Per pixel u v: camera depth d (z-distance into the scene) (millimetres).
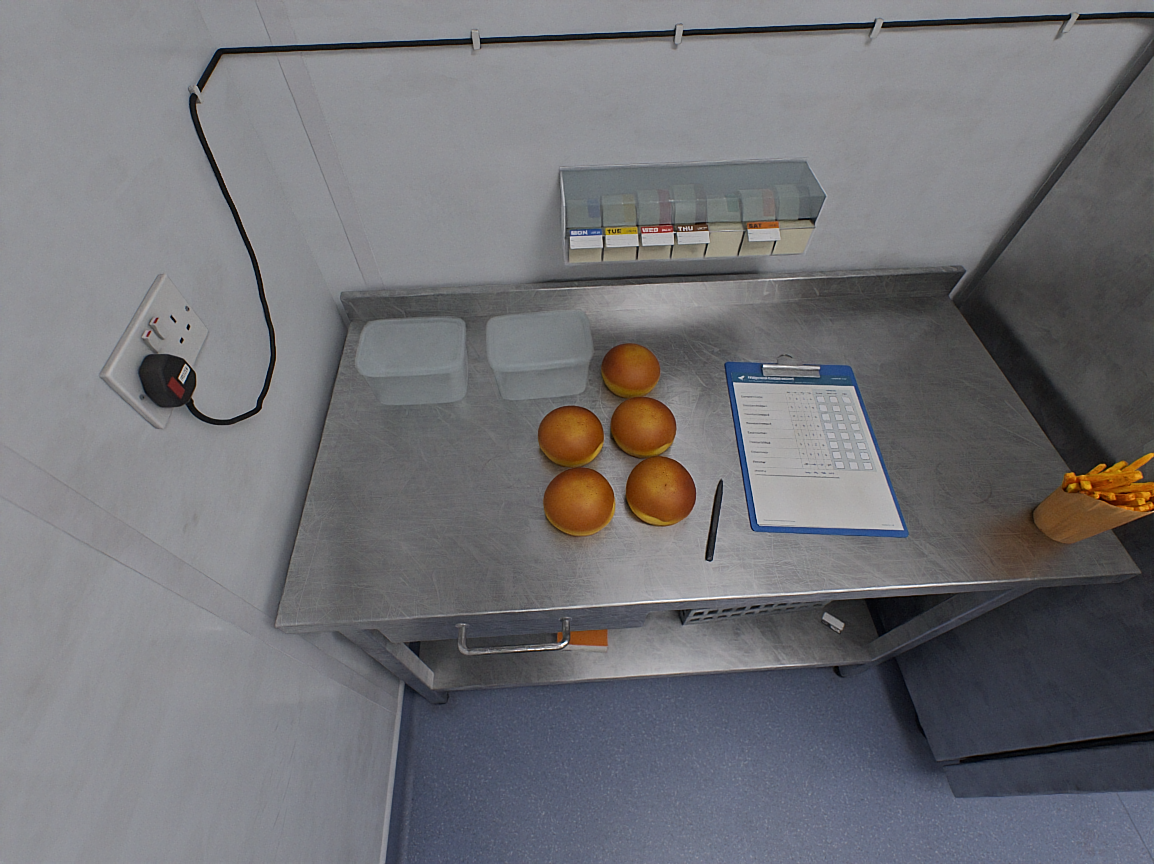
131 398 522
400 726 1331
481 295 1019
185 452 608
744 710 1442
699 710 1443
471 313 1054
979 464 858
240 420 686
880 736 1406
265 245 807
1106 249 820
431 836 1289
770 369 967
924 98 814
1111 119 804
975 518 804
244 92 752
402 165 849
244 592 708
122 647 507
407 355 1000
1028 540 783
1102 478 721
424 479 847
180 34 636
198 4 670
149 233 570
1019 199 965
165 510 572
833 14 719
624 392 917
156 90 591
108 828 482
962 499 822
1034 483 838
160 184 590
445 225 939
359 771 1064
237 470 706
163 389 535
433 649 1327
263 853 721
